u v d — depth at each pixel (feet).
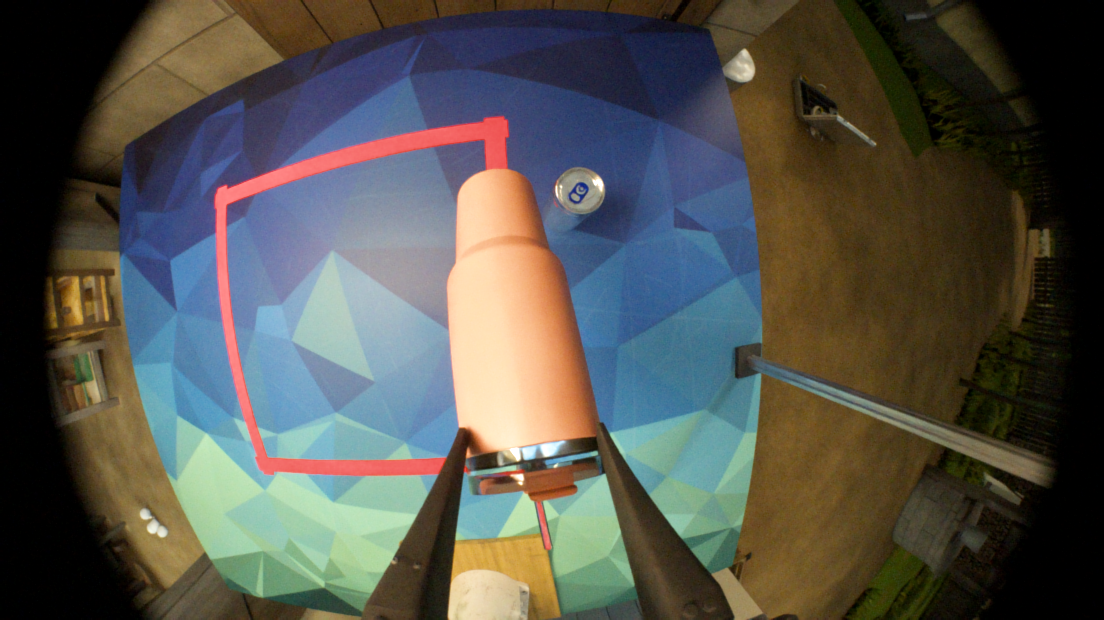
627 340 1.827
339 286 1.576
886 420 0.892
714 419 1.969
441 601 0.264
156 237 1.263
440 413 1.723
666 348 1.866
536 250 0.684
